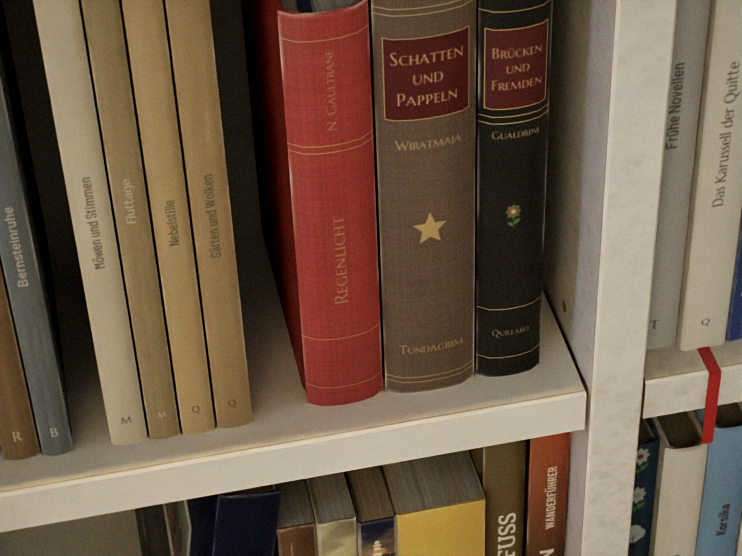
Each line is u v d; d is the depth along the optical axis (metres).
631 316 0.647
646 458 0.727
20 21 0.859
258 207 0.754
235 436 0.660
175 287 0.615
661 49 0.575
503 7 0.574
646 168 0.605
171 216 0.595
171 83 0.565
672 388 0.678
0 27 0.611
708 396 0.684
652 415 0.686
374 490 0.723
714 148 0.625
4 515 0.649
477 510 0.720
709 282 0.666
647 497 0.743
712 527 0.759
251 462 0.658
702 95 0.615
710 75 0.605
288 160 0.605
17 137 0.603
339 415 0.666
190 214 0.607
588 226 0.636
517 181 0.620
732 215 0.647
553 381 0.676
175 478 0.655
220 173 0.589
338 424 0.663
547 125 0.612
